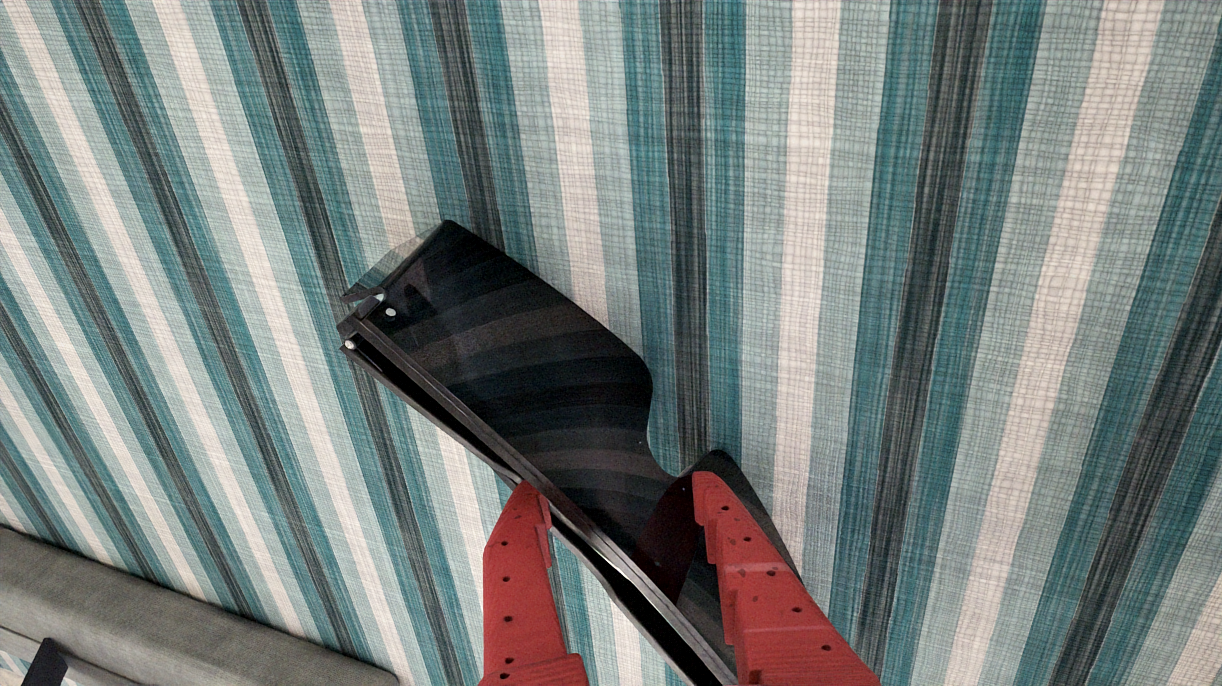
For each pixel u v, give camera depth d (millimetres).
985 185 166
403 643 344
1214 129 147
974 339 185
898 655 249
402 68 195
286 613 364
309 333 257
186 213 246
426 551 302
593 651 301
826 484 222
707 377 215
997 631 231
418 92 197
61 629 378
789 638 166
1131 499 194
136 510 358
